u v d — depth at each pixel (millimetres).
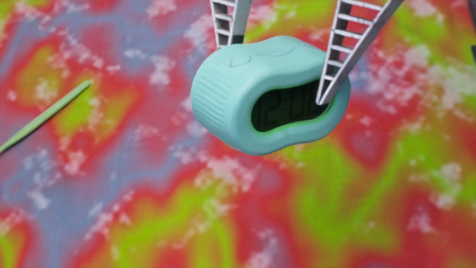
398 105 870
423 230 784
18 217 867
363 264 774
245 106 478
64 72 973
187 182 858
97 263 820
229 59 497
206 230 822
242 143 488
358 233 793
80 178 883
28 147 918
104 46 987
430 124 850
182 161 874
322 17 957
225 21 535
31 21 1031
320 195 824
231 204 834
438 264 762
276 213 820
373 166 833
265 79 478
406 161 830
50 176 891
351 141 854
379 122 862
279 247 798
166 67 952
